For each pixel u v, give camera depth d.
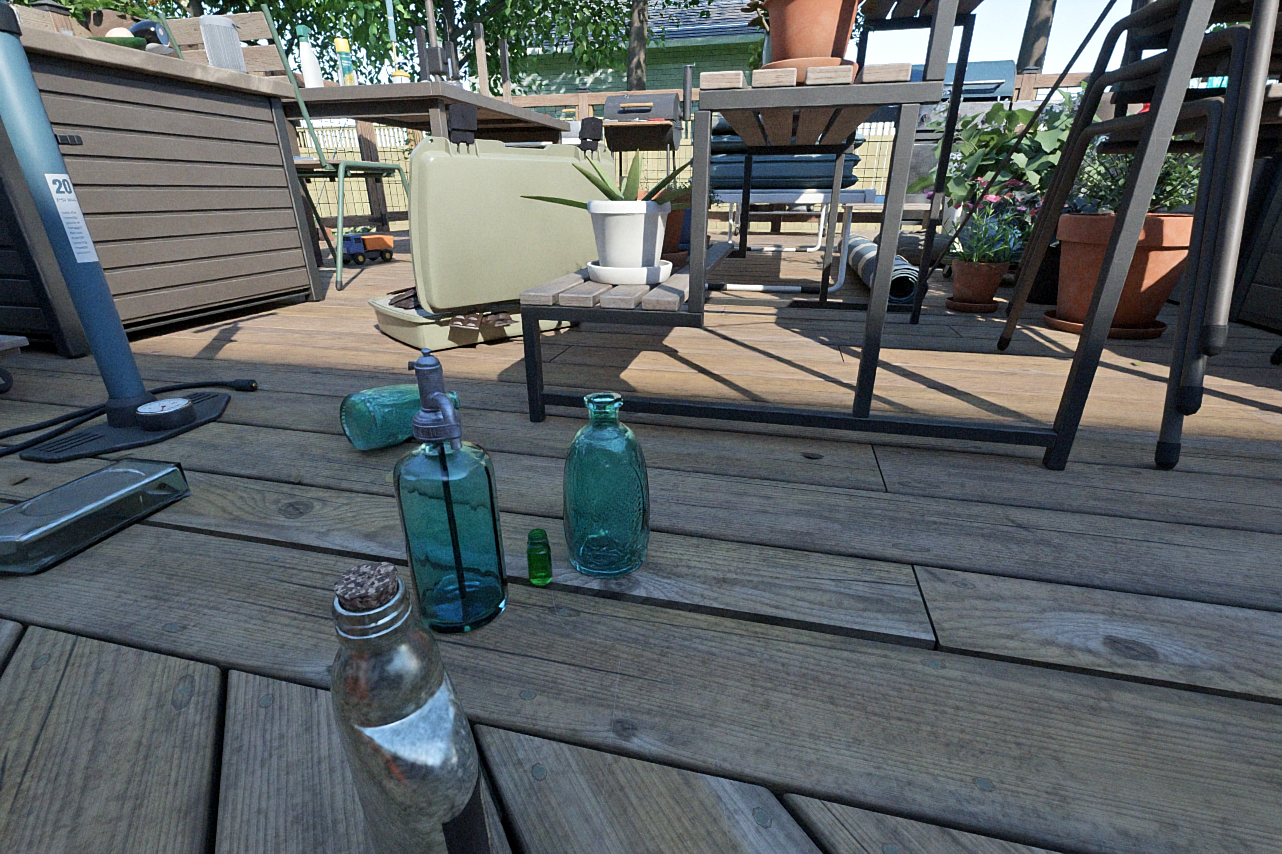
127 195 1.298
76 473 0.726
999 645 0.447
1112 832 0.316
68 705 0.397
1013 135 2.253
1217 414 0.909
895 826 0.321
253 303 1.642
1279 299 1.408
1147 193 0.600
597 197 1.280
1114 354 1.246
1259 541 0.579
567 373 1.124
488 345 1.330
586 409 0.936
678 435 0.836
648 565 0.545
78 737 0.374
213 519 0.623
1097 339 0.661
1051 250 1.723
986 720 0.384
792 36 0.715
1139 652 0.440
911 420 0.753
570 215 1.256
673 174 0.870
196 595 0.505
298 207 1.752
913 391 1.018
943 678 0.417
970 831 0.323
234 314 1.677
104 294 0.797
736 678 0.417
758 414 0.793
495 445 0.803
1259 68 0.631
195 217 1.452
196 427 0.863
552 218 1.230
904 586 0.515
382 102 2.368
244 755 0.361
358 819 0.325
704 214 0.711
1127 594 0.503
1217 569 0.536
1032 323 1.544
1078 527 0.604
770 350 1.287
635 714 0.389
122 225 1.293
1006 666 0.427
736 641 0.452
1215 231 0.670
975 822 0.322
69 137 0.751
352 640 0.207
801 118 0.917
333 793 0.339
